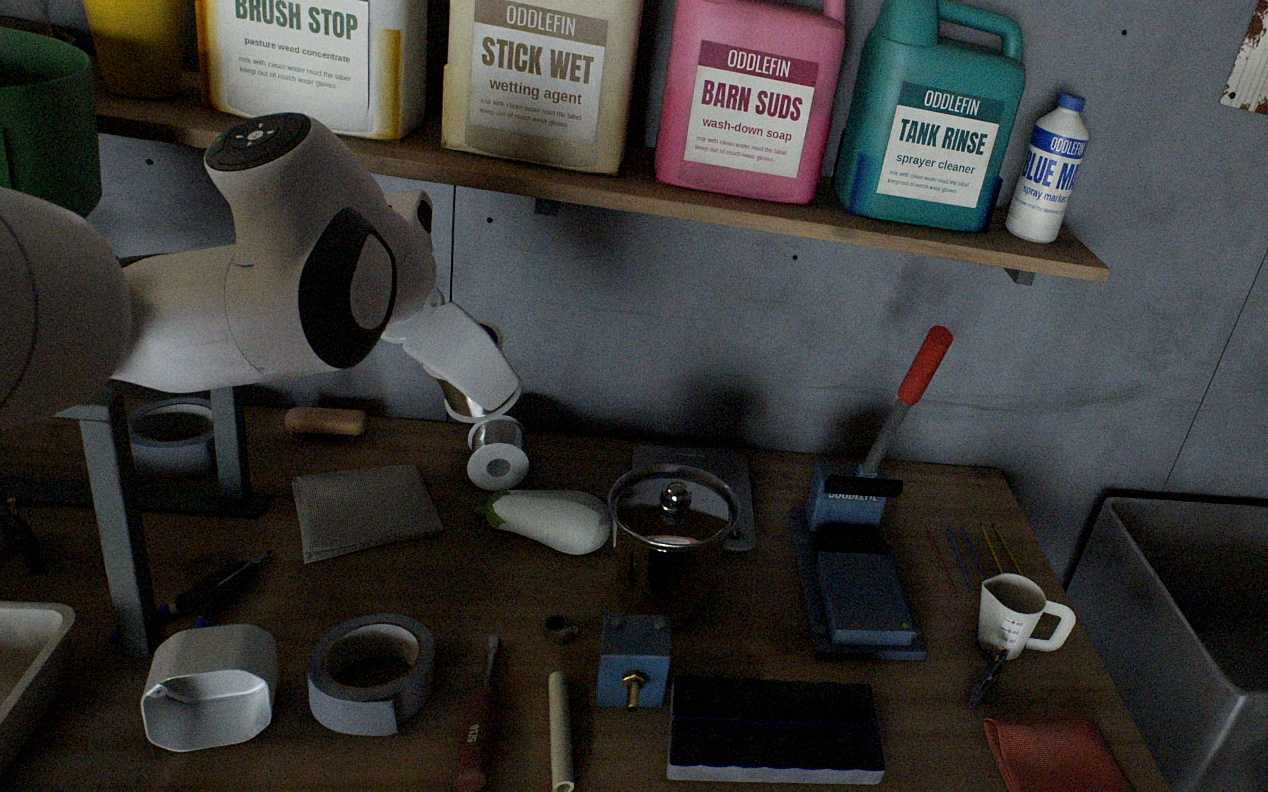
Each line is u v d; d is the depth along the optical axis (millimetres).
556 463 1243
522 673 919
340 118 913
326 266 572
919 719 991
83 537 933
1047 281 1369
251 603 913
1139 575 1409
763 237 1241
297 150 577
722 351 1309
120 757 741
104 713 771
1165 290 1422
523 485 1185
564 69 938
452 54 922
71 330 361
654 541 947
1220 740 1214
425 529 1059
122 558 777
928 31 1013
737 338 1304
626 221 1191
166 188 1053
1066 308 1398
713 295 1265
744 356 1320
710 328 1288
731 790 857
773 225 1024
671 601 991
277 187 570
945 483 1434
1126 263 1384
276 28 866
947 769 939
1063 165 1124
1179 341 1475
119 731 760
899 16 1005
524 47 921
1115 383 1487
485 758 796
